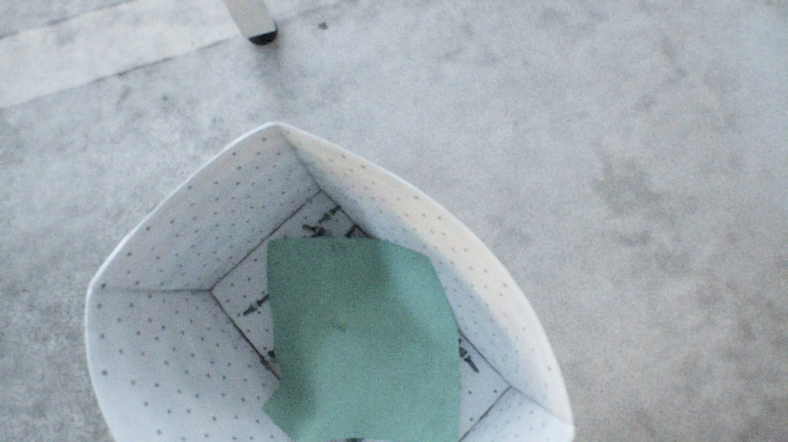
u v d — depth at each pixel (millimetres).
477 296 370
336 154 330
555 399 295
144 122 541
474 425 457
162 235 335
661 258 497
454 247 343
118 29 572
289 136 339
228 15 575
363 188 370
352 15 573
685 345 475
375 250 474
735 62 552
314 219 506
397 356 454
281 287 476
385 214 394
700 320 481
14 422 463
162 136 536
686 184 516
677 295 487
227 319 475
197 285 450
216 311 467
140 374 323
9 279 498
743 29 563
